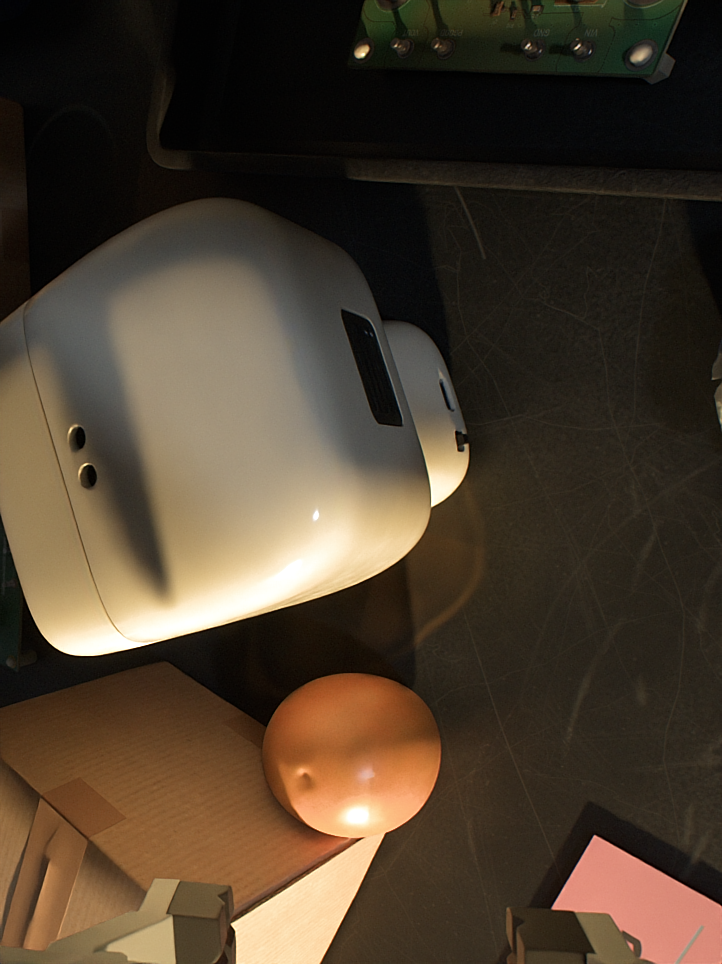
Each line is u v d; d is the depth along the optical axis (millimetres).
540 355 231
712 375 198
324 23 255
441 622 263
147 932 149
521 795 254
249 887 238
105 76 322
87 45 326
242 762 291
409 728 241
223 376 158
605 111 209
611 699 232
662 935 230
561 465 231
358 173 234
